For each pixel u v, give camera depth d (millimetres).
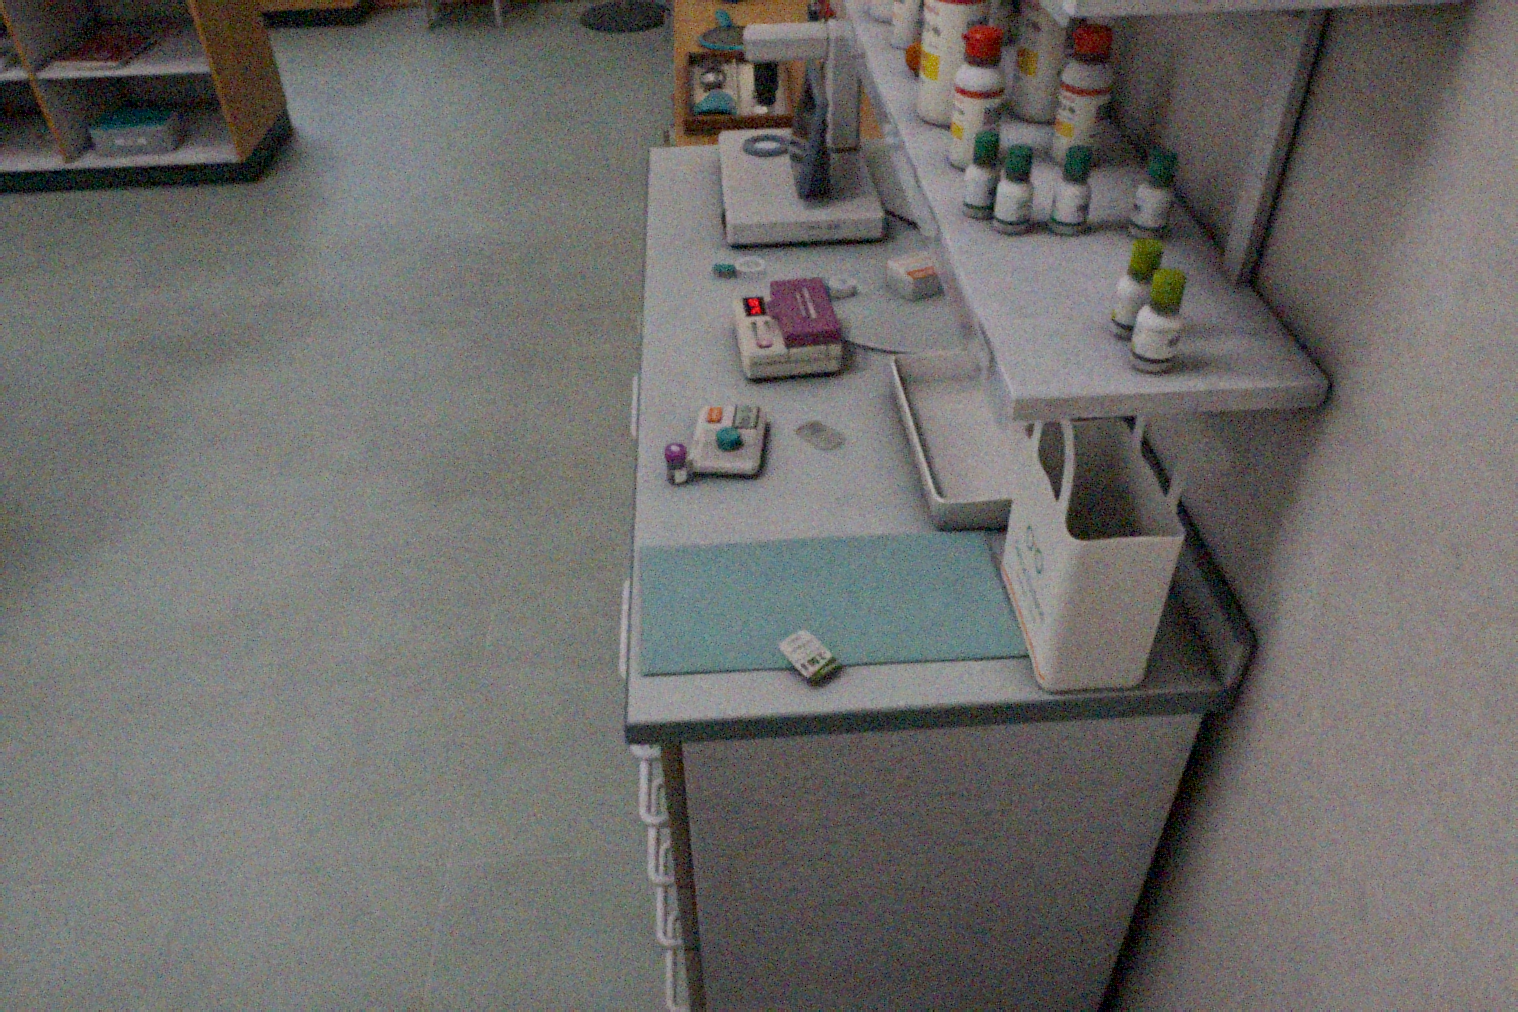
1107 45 894
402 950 1656
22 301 3235
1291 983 788
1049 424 853
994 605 909
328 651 2131
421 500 2482
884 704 835
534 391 2813
